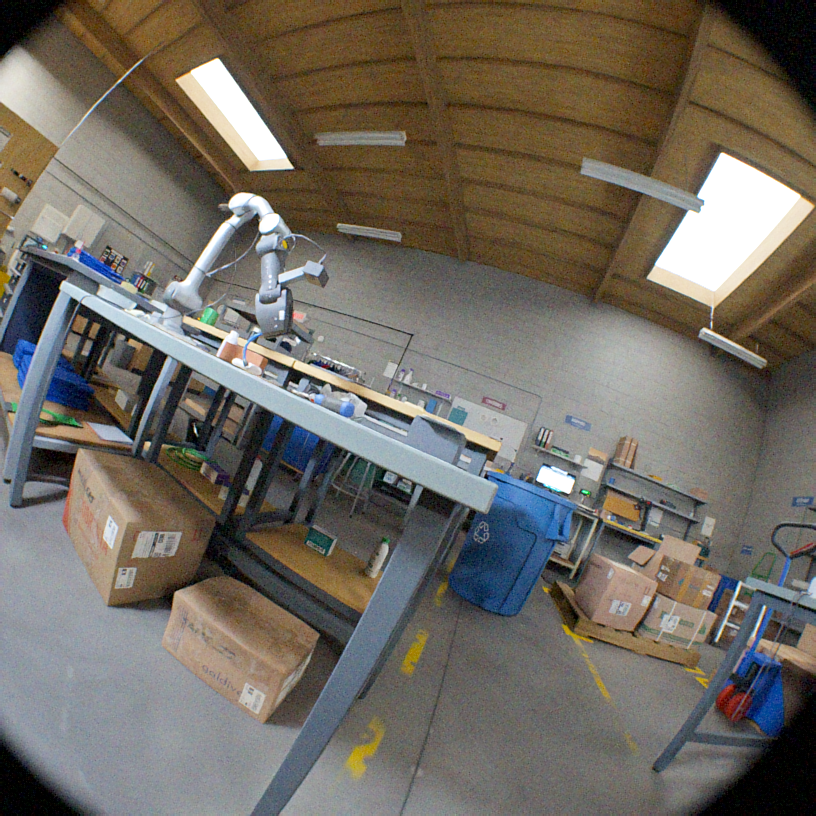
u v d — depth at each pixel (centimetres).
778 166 139.2
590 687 114.1
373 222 615.8
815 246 164.4
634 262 393.6
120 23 206.2
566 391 484.1
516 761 62.8
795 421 284.6
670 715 88.0
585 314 500.1
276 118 365.4
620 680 123.9
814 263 175.0
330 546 129.6
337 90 324.5
